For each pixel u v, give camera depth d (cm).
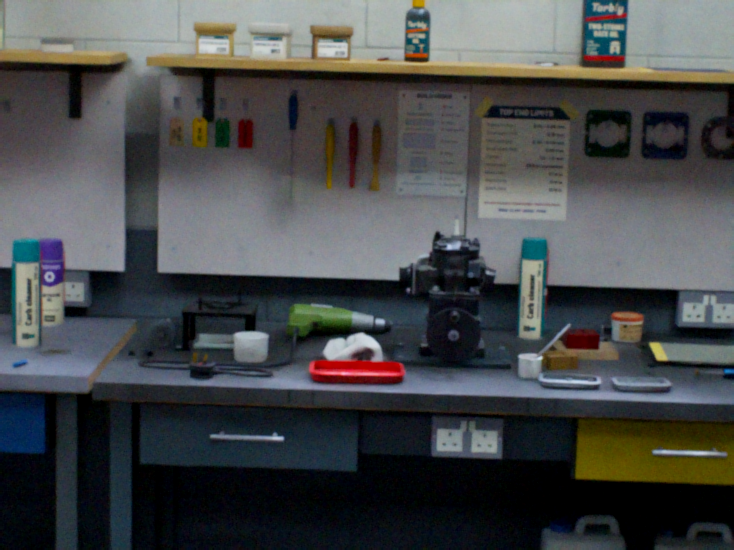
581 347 390.3
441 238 381.1
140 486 429.7
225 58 389.7
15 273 381.8
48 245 405.7
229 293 420.9
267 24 392.6
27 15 411.4
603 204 411.0
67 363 369.2
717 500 425.7
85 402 404.1
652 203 410.6
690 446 352.9
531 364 366.0
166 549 428.9
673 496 425.8
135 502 430.4
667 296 417.7
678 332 419.1
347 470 356.0
